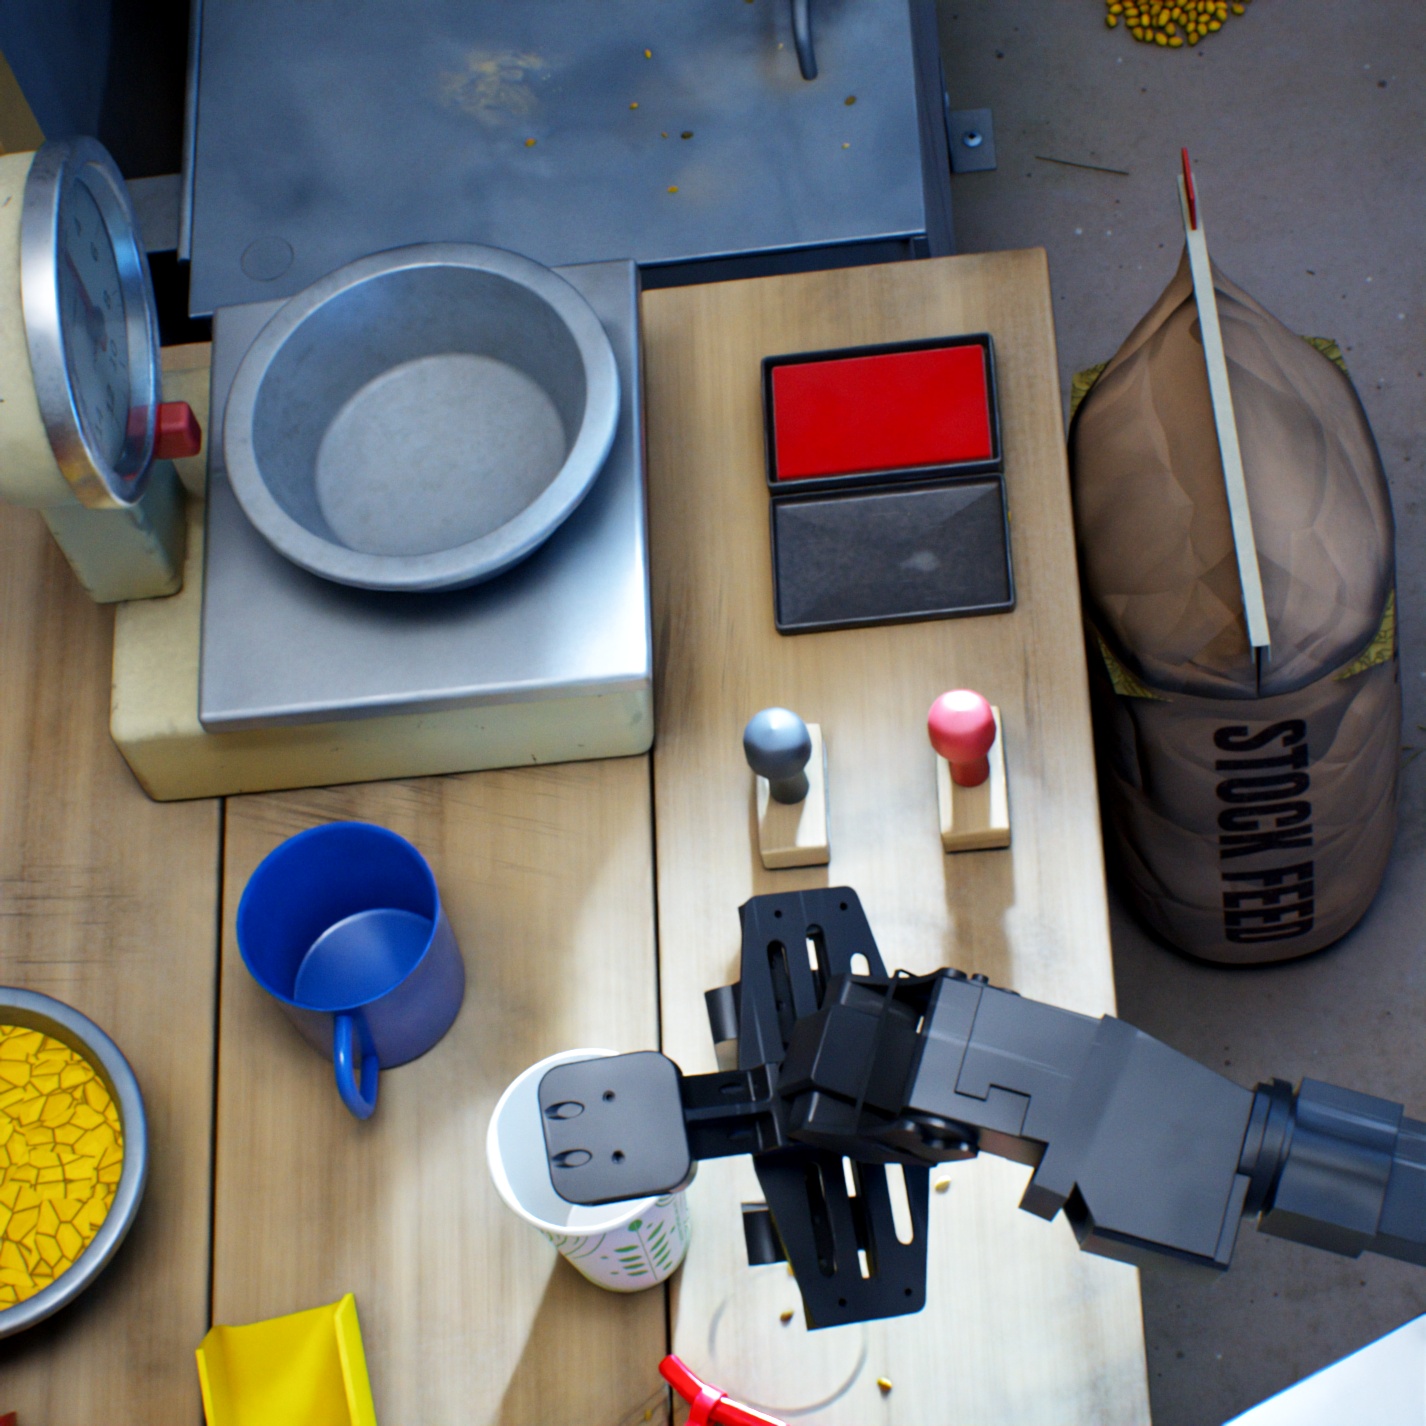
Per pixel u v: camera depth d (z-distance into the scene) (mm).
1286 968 2584
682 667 1727
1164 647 2203
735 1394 1562
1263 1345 2463
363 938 1683
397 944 1679
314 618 1650
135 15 2567
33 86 2300
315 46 2279
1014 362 1776
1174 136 2919
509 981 1666
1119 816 2424
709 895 1671
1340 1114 1186
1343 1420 1627
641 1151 1230
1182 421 2216
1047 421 1758
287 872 1636
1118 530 2231
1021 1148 1186
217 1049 1680
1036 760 1678
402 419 1680
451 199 2210
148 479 1589
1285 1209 1172
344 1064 1582
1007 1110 1177
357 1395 1538
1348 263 2841
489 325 1670
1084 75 2959
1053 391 1766
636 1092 1233
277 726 1642
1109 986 1623
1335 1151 1178
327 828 1625
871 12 2228
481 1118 1638
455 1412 1577
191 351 1851
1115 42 2969
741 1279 1586
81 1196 1594
